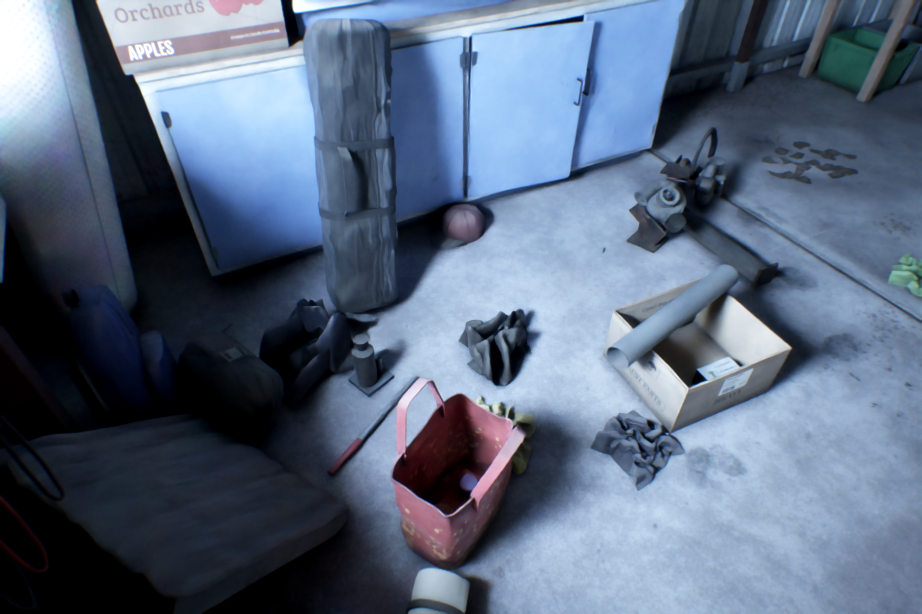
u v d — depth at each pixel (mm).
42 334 2048
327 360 1863
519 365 1945
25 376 1293
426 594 1296
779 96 3508
